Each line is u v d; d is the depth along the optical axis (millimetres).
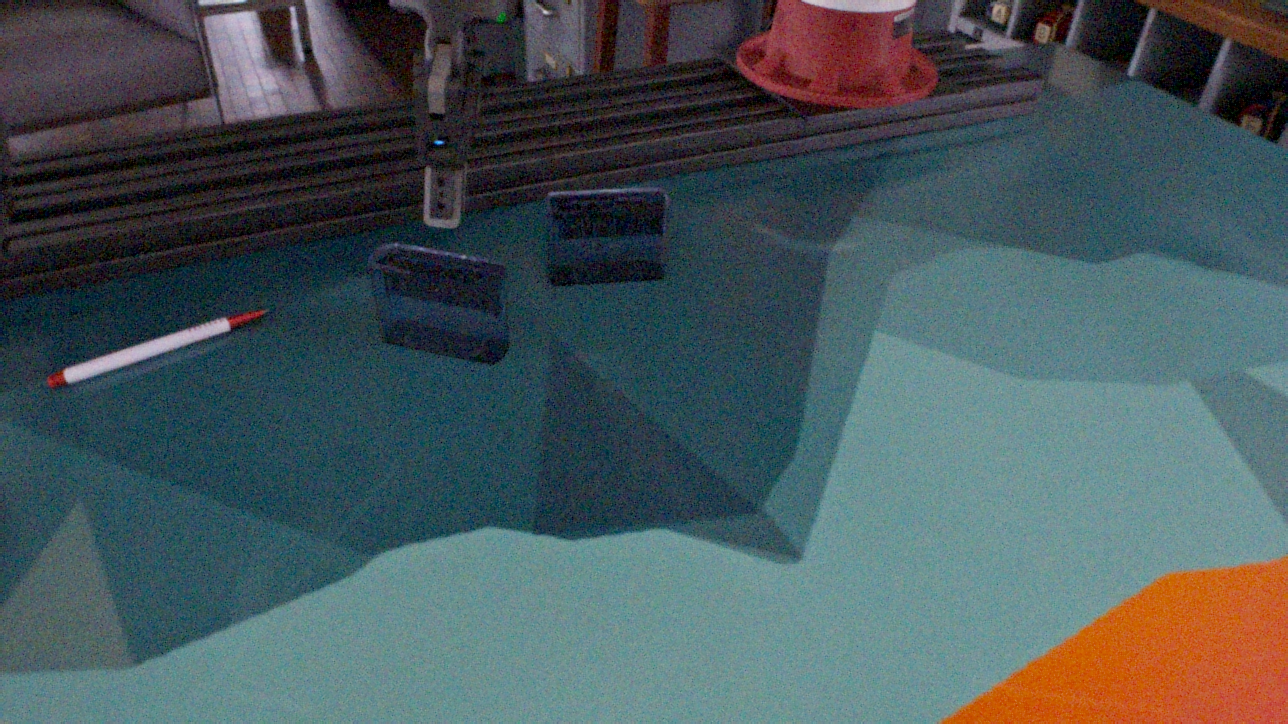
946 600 488
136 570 480
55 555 485
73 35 2263
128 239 676
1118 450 586
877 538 520
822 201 833
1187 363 663
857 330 678
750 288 716
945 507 541
